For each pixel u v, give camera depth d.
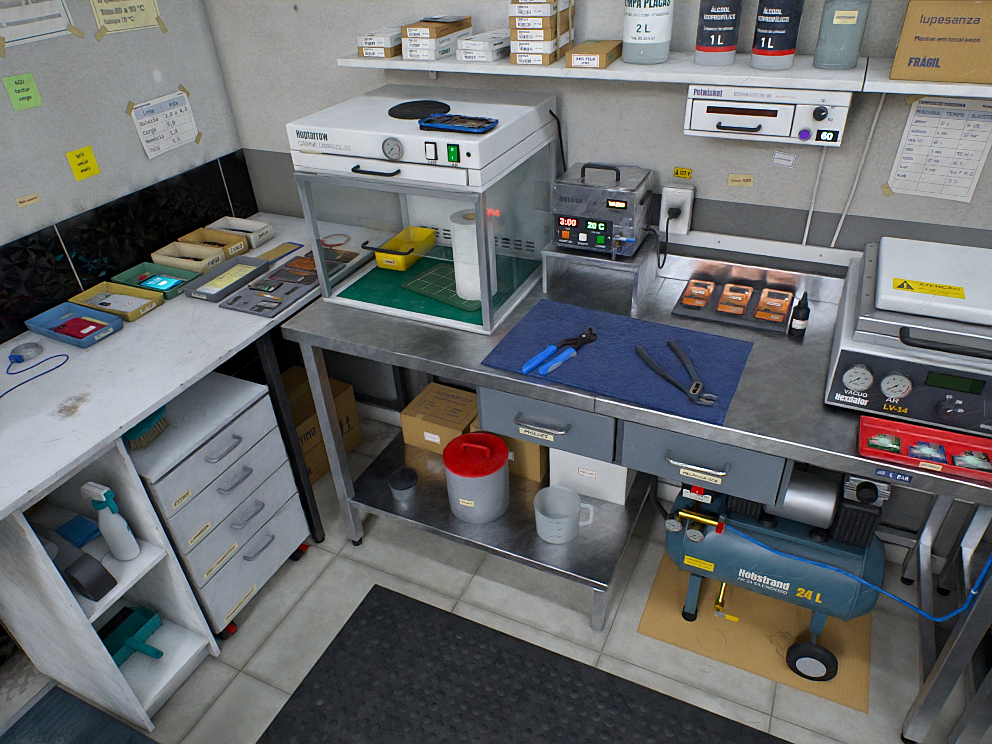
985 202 1.523
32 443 1.424
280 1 1.997
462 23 1.712
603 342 1.639
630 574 2.129
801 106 1.358
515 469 2.197
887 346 1.309
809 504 1.650
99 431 1.448
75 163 1.855
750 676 1.836
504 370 1.566
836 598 1.681
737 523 1.750
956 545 1.928
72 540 1.712
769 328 1.655
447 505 2.116
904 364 1.279
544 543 1.974
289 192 2.376
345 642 1.970
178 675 1.869
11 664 1.964
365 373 2.715
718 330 1.669
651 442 1.469
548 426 1.572
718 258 1.851
